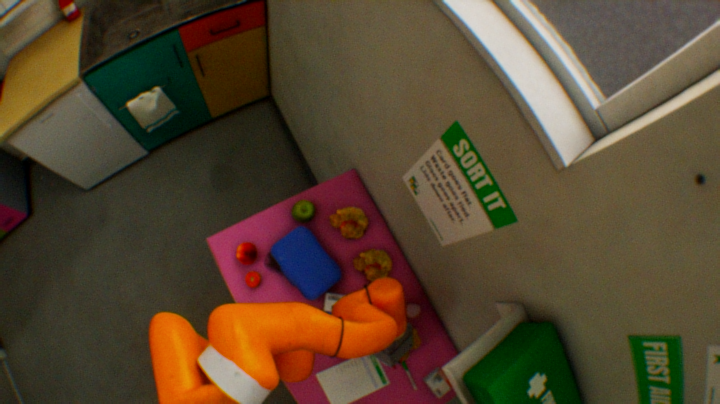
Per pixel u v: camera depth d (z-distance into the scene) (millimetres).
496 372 403
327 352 441
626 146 238
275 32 1144
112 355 1177
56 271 1187
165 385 287
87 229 1332
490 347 488
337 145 1099
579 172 315
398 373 880
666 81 209
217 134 1705
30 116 643
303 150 1635
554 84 357
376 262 942
